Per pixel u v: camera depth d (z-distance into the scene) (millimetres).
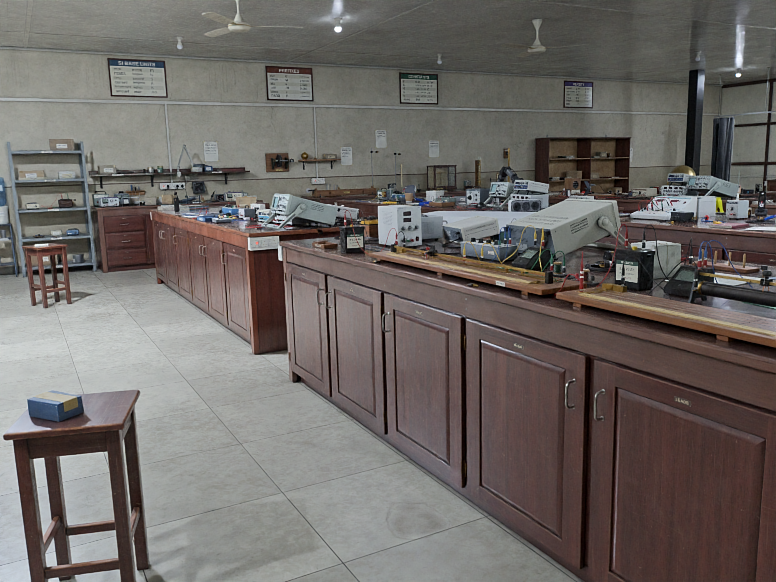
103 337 5620
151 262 9534
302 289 3942
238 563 2339
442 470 2770
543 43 9746
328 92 11218
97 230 9368
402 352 2959
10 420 3764
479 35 9021
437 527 2540
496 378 2377
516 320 2269
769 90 14855
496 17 7939
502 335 2322
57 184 9501
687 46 10316
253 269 4881
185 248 6649
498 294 2318
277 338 5045
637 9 7704
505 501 2419
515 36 9156
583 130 13978
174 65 10014
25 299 7436
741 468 1577
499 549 2385
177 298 7271
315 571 2282
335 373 3646
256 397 4042
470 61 11273
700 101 13129
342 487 2877
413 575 2246
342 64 11235
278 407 3863
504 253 3075
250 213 6182
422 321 2791
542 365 2160
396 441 3103
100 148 9697
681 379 1715
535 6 7431
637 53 10870
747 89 15290
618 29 8848
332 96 11261
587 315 1962
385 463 3099
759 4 7606
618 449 1909
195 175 10383
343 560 2342
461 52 10348
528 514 2305
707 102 15651
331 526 2566
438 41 9383
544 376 2152
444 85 12253
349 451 3240
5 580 2275
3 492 2908
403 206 3705
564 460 2112
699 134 13249
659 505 1800
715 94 15743
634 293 2100
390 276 3014
